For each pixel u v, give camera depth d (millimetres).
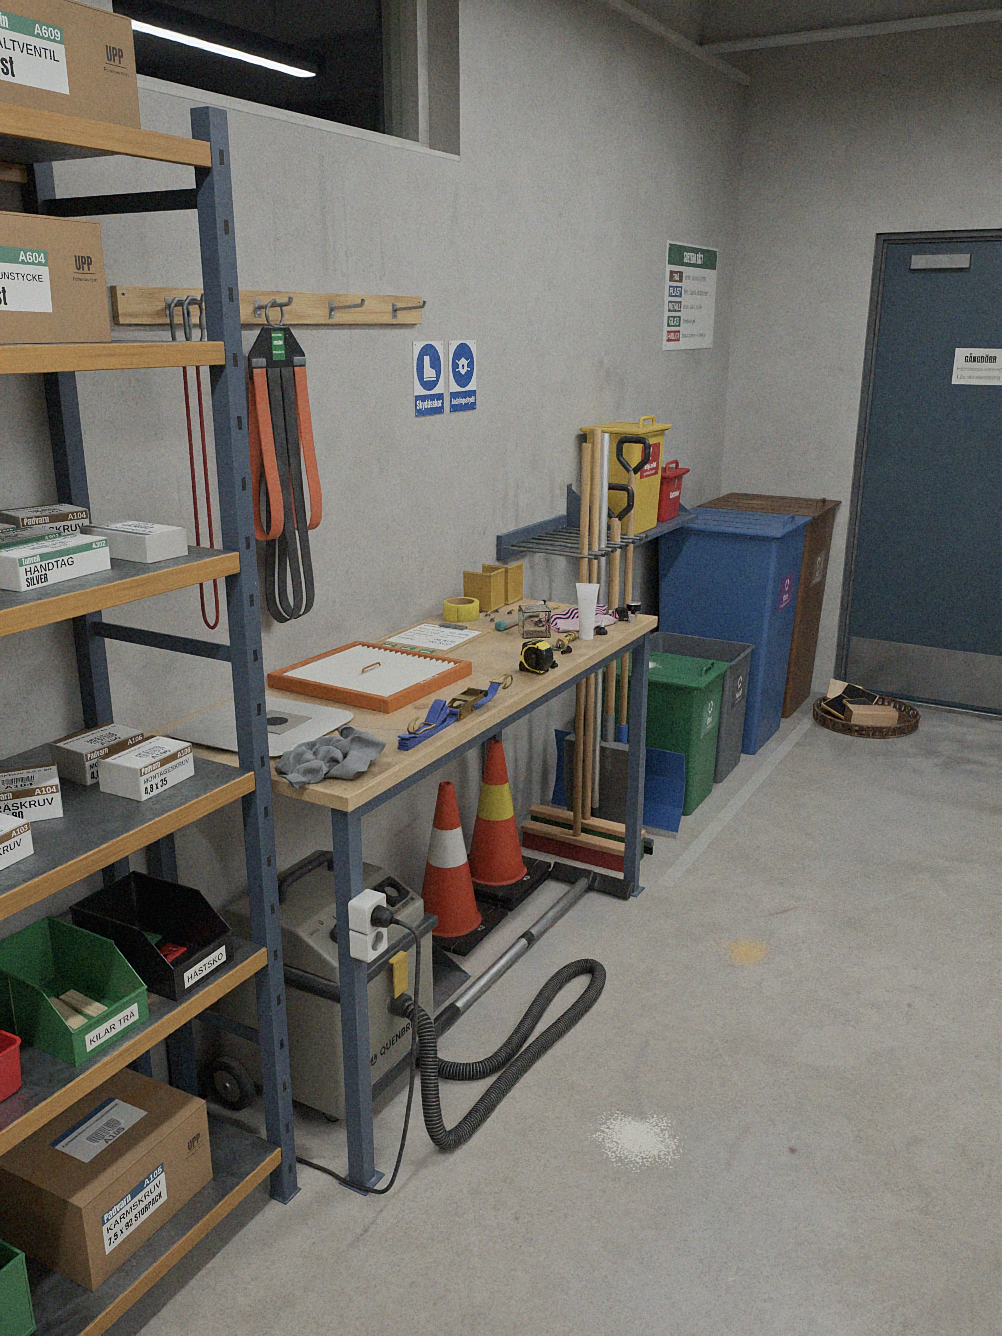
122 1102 2080
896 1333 1973
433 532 3192
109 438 2136
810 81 4715
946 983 3019
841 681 5229
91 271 1606
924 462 4959
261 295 2413
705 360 4928
